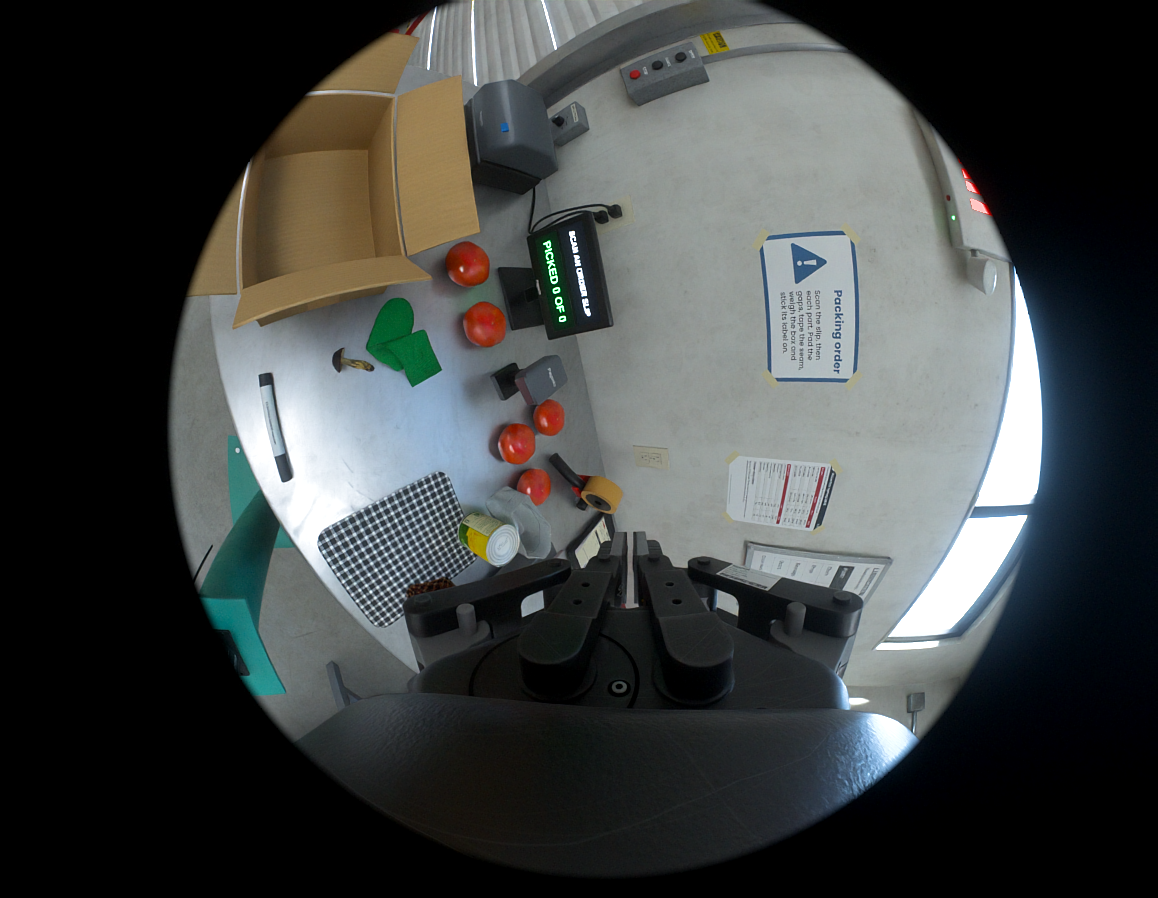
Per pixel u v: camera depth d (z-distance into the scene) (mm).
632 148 429
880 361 357
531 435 538
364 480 302
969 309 185
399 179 194
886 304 311
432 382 395
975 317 179
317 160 137
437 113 170
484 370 484
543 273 464
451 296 406
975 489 250
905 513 398
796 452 529
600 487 634
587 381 778
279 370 188
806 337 431
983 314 161
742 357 522
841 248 323
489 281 470
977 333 186
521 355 561
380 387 320
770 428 546
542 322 592
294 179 121
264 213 104
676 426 680
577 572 72
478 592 65
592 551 823
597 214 504
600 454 854
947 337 243
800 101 209
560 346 668
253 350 150
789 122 250
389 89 115
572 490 737
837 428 456
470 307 415
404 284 330
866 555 490
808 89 181
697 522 770
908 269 255
